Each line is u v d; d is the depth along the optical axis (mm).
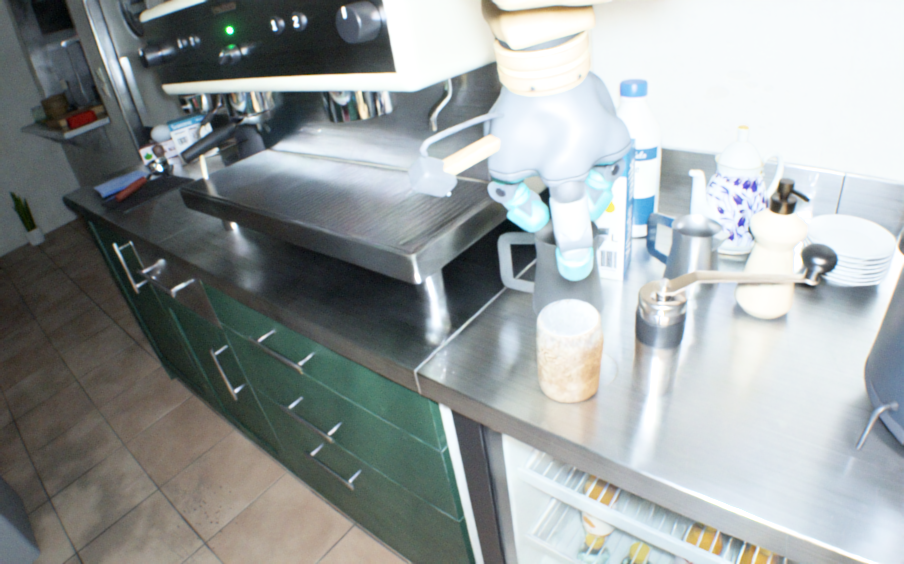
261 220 828
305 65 630
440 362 625
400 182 837
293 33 612
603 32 882
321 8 561
